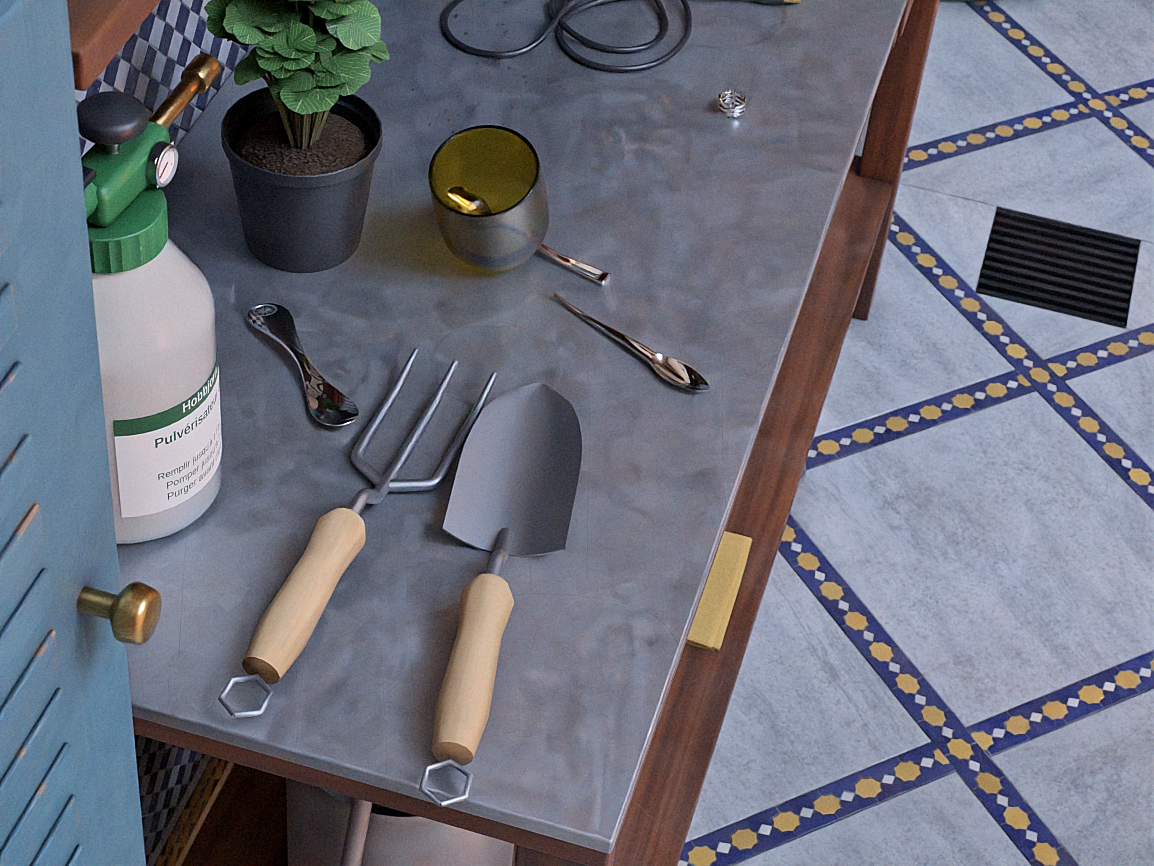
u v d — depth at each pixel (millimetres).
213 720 1267
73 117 877
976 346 2877
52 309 904
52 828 1059
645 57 1787
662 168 1680
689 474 1442
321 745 1260
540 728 1280
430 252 1587
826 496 2655
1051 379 2841
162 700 1274
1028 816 2330
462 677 1261
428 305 1544
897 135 2697
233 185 1626
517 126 1705
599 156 1685
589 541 1391
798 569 2564
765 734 2383
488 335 1526
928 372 2832
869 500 2656
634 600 1358
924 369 2836
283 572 1353
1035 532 2637
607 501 1418
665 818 2018
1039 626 2528
